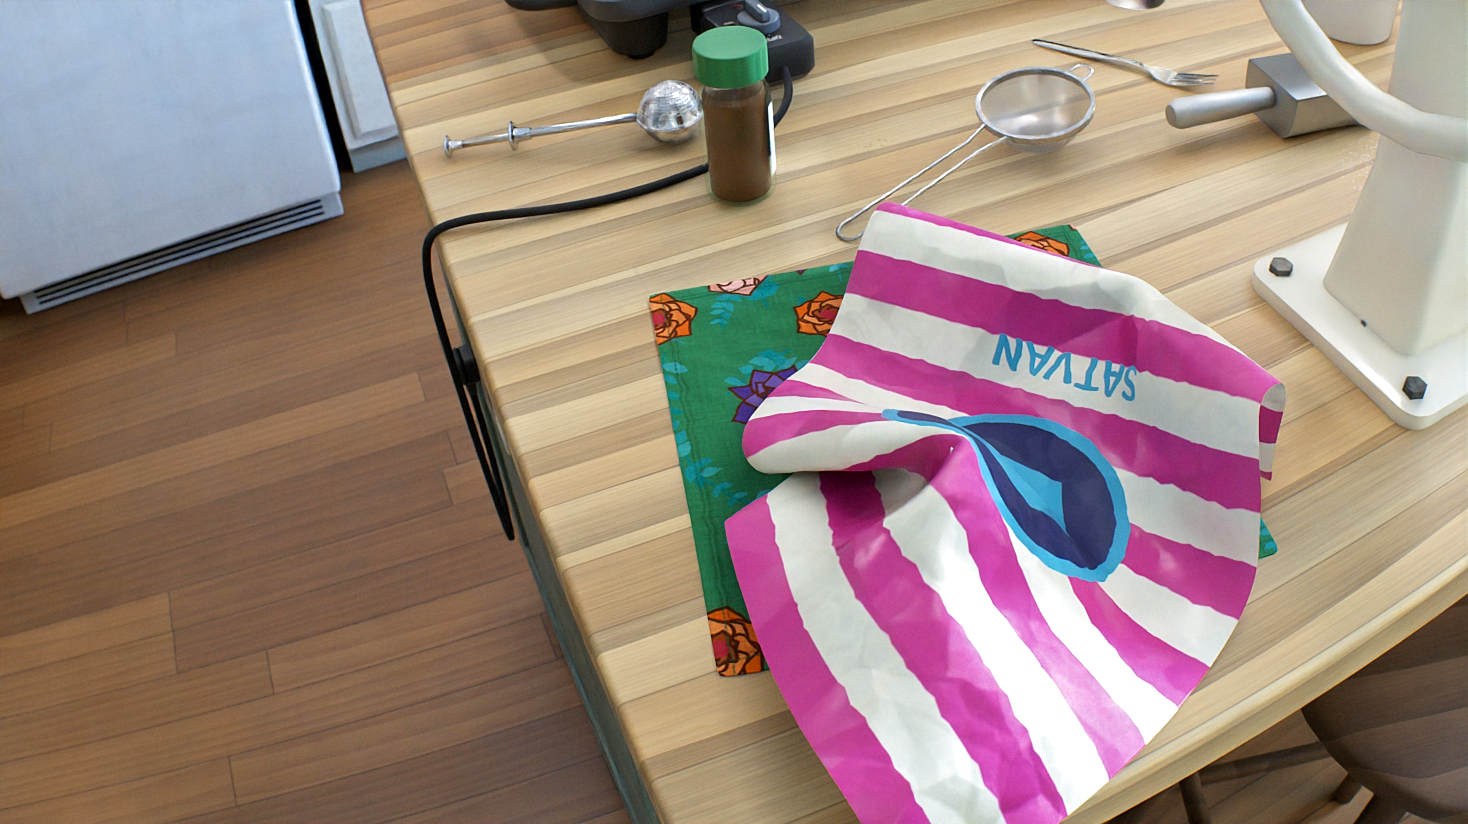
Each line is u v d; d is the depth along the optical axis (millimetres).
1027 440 573
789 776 447
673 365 643
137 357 2118
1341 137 772
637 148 822
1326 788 1255
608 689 495
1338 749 686
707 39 712
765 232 734
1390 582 481
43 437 1953
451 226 758
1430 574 480
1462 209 534
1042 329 599
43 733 1446
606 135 839
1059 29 918
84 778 1390
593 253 731
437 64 952
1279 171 744
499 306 698
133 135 2064
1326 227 693
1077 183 750
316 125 2209
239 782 1397
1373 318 592
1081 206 730
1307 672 454
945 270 626
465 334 1294
